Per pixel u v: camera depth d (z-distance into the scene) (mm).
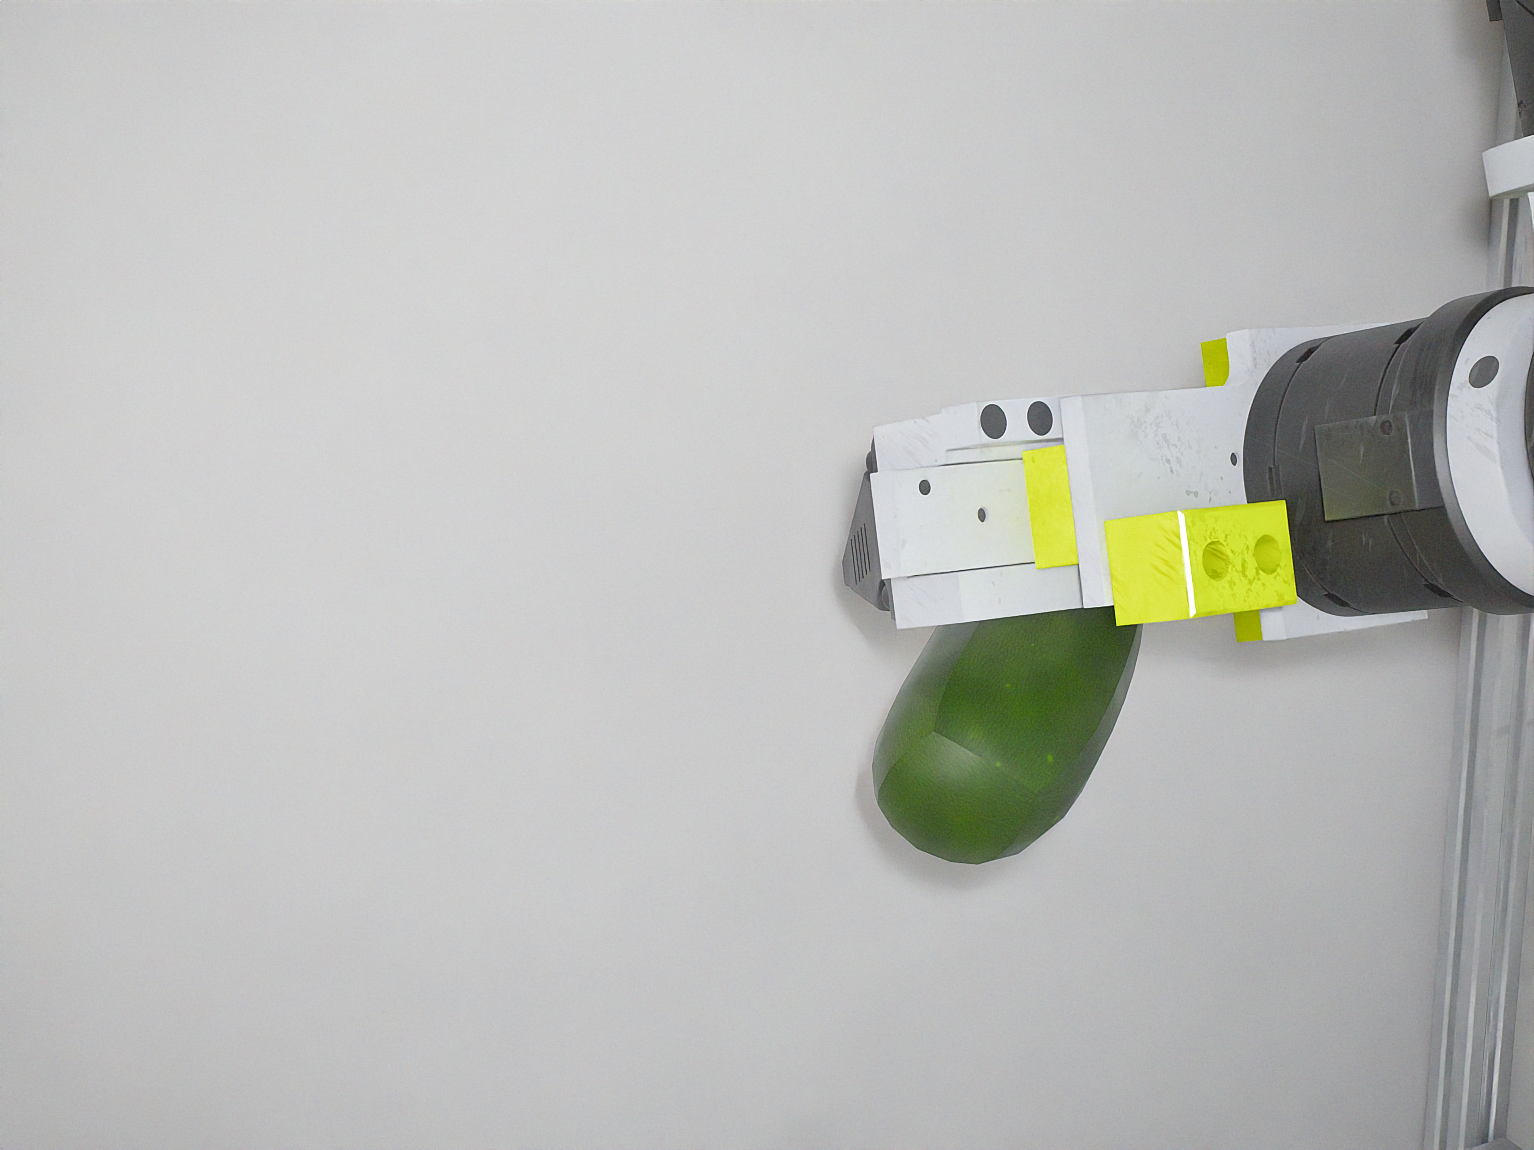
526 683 757
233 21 665
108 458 686
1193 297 811
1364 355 544
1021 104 766
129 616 701
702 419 754
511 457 733
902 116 751
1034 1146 890
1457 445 515
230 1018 750
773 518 774
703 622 775
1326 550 548
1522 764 902
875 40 740
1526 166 487
